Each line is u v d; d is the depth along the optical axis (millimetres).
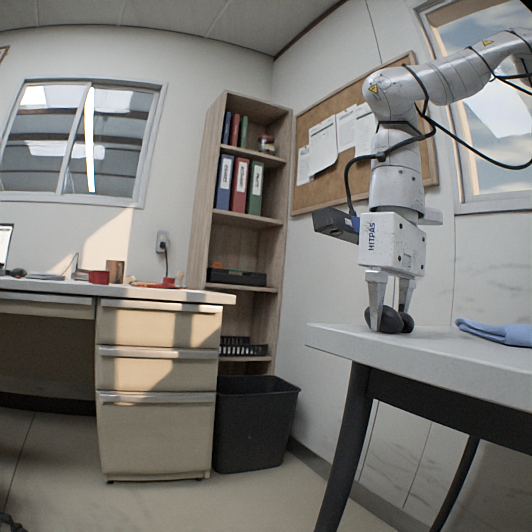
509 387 171
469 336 388
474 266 748
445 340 327
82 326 1578
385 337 328
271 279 1807
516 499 463
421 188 345
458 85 285
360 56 1128
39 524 684
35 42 1269
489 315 693
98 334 991
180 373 1104
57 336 1526
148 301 1028
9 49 1192
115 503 941
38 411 1542
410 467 869
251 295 1981
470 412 242
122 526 819
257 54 1899
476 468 634
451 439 749
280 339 1727
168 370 1088
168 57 1666
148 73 1635
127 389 1036
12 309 869
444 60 279
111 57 1522
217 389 1488
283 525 930
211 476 1254
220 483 1204
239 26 1592
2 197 1382
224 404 1239
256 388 1564
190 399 1098
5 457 988
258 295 1936
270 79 1953
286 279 1712
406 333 384
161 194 1755
